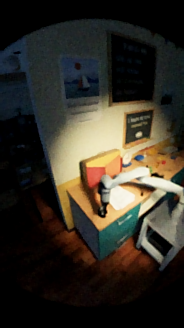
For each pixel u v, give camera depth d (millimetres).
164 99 1809
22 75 4921
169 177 1442
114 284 1146
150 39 1237
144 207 1510
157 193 1697
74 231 1727
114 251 1458
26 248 1514
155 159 1831
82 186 1401
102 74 1109
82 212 1169
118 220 1118
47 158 1184
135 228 1495
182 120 2424
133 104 1481
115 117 1398
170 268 1205
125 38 1064
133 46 1150
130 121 1541
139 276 1189
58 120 1052
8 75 4618
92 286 1142
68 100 1030
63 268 1311
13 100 5123
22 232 1720
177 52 1599
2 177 3007
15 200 1681
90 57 980
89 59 983
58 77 916
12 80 4786
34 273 1250
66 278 1217
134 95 1420
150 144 2004
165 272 1178
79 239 1621
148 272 1212
